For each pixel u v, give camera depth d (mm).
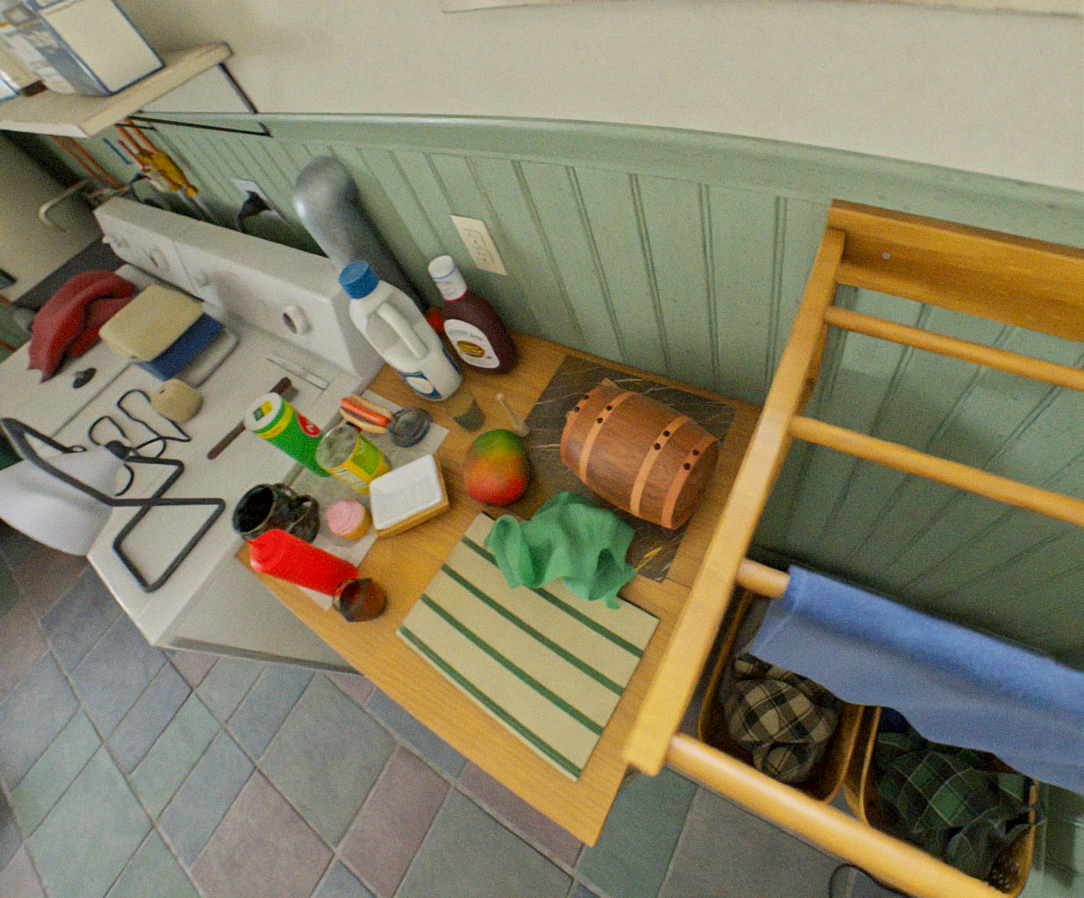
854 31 325
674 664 251
